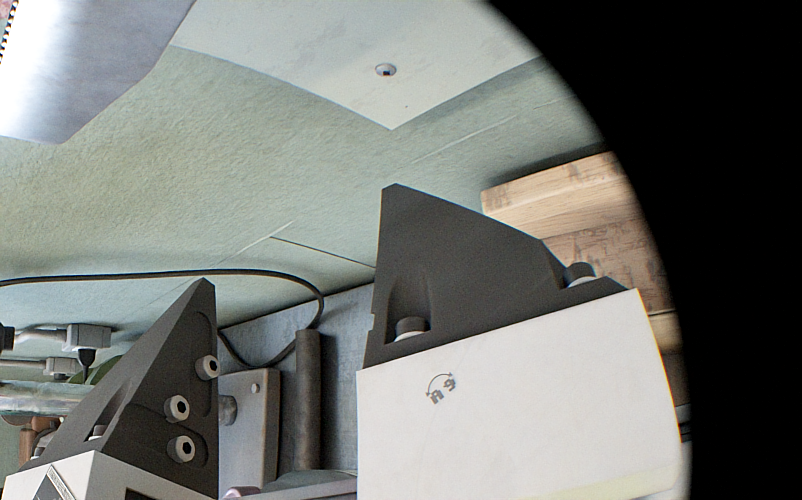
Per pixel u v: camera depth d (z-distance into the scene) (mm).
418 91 163
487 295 53
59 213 454
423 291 67
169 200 416
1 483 2331
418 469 52
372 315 539
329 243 472
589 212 203
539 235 267
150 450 119
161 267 615
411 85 161
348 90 180
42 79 117
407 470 53
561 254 256
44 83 119
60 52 104
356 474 390
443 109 208
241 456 777
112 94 124
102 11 87
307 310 664
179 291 720
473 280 57
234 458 798
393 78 160
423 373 54
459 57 128
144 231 495
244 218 440
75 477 112
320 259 522
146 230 492
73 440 127
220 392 849
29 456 2040
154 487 117
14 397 697
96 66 110
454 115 209
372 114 194
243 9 139
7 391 695
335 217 406
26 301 818
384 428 57
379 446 57
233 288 681
